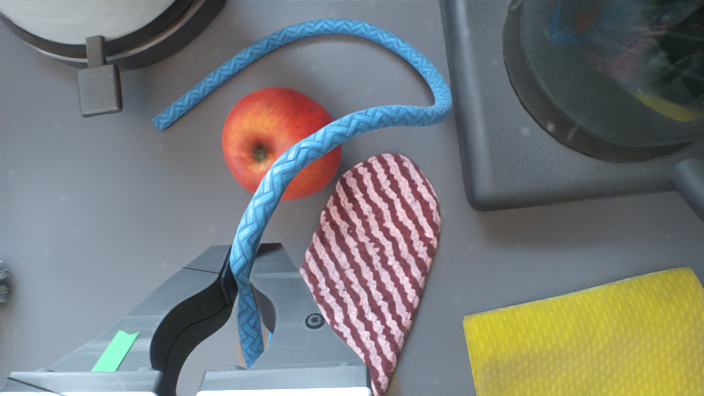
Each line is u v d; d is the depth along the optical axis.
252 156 0.229
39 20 0.237
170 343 0.142
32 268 0.285
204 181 0.286
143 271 0.282
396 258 0.269
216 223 0.283
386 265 0.269
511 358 0.250
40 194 0.290
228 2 0.299
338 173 0.283
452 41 0.256
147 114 0.293
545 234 0.274
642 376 0.256
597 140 0.236
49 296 0.283
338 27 0.285
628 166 0.237
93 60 0.256
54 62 0.299
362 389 0.102
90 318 0.280
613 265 0.271
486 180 0.241
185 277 0.154
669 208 0.273
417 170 0.276
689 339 0.251
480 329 0.254
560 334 0.249
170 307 0.141
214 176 0.286
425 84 0.287
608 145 0.236
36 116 0.296
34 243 0.287
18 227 0.288
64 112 0.295
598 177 0.237
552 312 0.254
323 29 0.286
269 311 0.149
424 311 0.273
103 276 0.283
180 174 0.287
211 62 0.295
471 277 0.274
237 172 0.233
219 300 0.156
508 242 0.275
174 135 0.290
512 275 0.273
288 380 0.105
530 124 0.242
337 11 0.295
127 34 0.264
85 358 0.124
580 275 0.271
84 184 0.289
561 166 0.239
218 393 0.103
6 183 0.292
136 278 0.282
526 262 0.273
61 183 0.290
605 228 0.273
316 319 0.133
